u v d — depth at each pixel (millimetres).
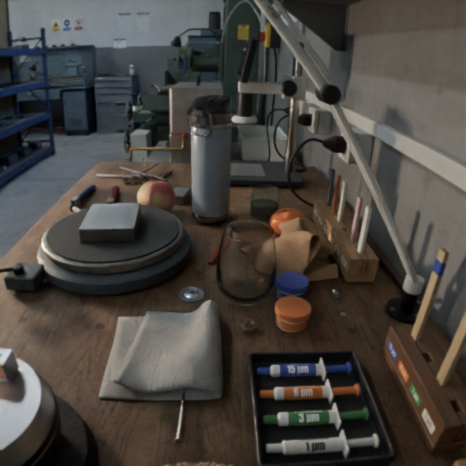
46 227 761
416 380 366
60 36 5655
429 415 332
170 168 1164
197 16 5622
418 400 356
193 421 364
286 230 652
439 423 313
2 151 4199
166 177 1081
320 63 385
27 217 2858
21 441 231
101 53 5820
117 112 5768
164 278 589
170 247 601
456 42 469
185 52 2484
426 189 579
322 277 613
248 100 996
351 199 938
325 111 1095
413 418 363
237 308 542
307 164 1415
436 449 318
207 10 5584
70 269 547
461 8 447
